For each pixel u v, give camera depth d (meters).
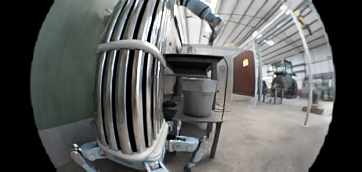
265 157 0.361
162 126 0.448
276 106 1.980
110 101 0.200
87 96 0.385
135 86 0.219
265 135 0.672
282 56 7.248
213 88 0.604
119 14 0.216
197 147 0.395
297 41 3.455
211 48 4.118
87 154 0.146
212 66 0.974
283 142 0.413
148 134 0.254
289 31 3.489
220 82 4.038
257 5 3.344
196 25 6.320
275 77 5.002
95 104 0.198
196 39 8.728
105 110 0.196
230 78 3.992
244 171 0.316
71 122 0.228
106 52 0.211
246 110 1.895
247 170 0.315
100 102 0.202
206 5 0.431
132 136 0.226
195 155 0.382
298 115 0.812
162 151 0.286
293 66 5.507
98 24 0.376
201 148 0.382
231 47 3.997
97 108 0.197
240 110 1.931
